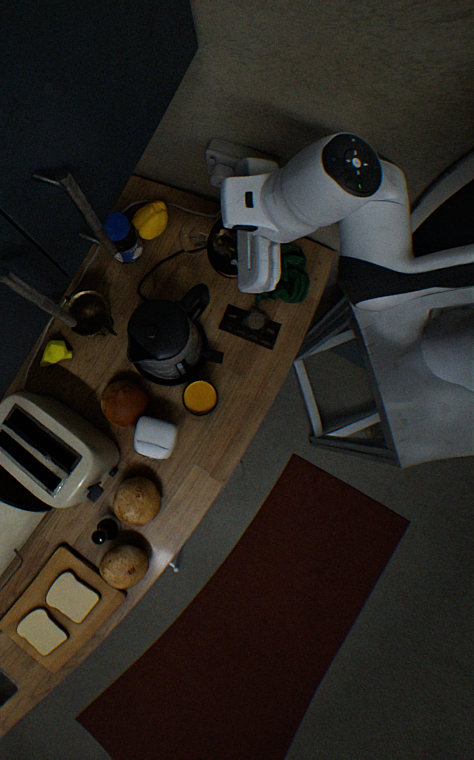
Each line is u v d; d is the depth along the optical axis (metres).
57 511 0.902
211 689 1.125
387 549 1.012
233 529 1.361
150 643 1.328
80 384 0.976
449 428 0.516
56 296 0.475
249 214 0.440
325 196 0.320
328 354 1.380
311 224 0.371
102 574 0.735
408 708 0.912
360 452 0.765
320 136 0.530
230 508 1.398
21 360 0.479
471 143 0.337
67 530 0.876
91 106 0.365
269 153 0.666
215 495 0.749
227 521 1.385
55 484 0.790
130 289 0.987
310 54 0.403
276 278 0.467
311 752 0.966
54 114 0.331
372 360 0.637
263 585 1.203
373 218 0.321
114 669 1.344
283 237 0.435
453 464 0.994
